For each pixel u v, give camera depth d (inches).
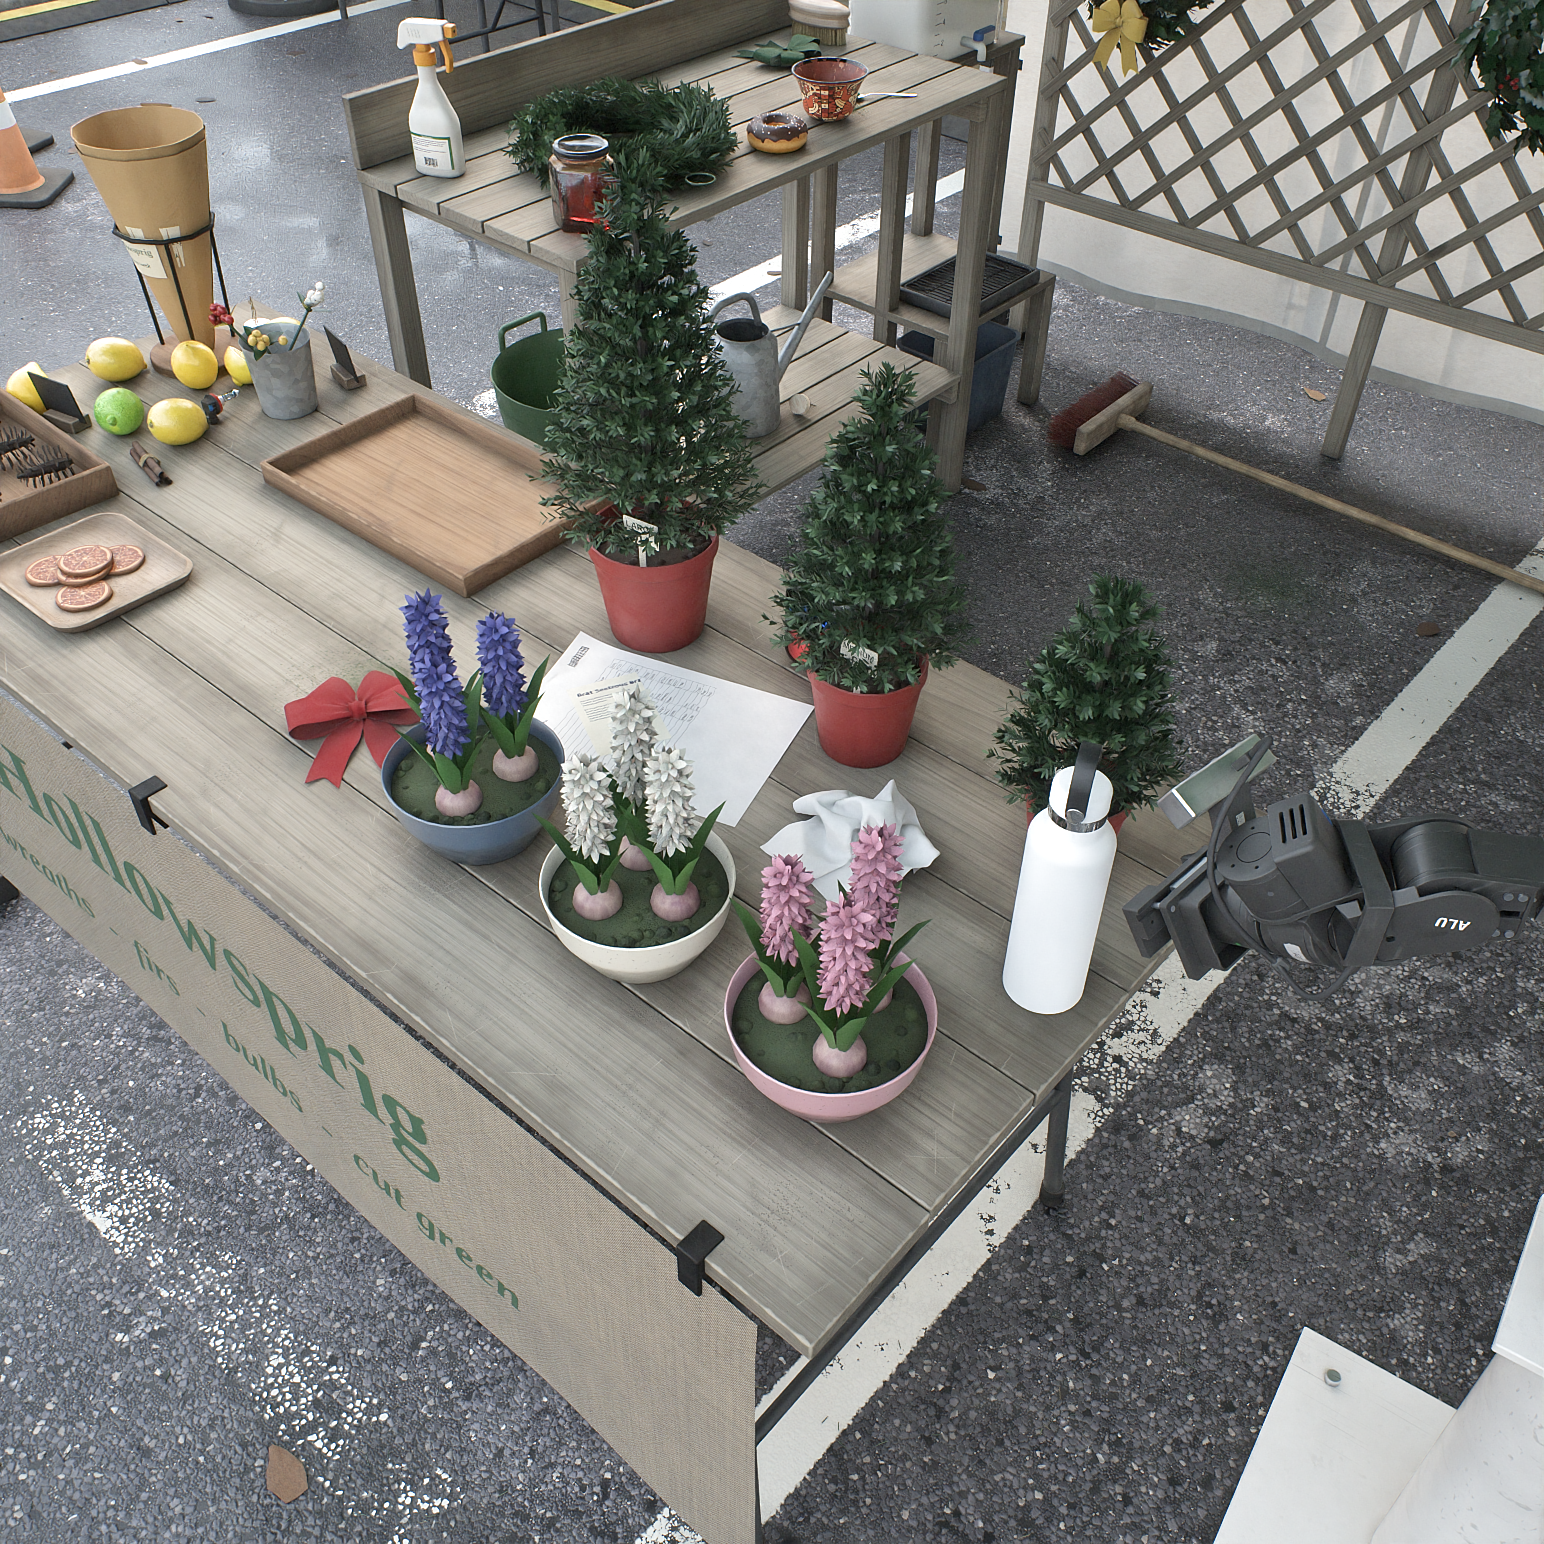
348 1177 68.43
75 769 64.64
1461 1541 59.20
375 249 98.52
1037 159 141.86
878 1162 47.89
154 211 79.54
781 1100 46.84
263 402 82.23
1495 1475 55.92
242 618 69.09
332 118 199.70
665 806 48.43
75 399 83.97
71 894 77.42
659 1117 49.06
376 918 55.42
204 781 60.86
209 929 63.31
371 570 72.09
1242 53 130.36
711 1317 46.91
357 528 73.83
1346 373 132.81
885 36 120.50
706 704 64.81
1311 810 38.84
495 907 55.89
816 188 129.43
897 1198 46.94
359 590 70.85
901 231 127.08
